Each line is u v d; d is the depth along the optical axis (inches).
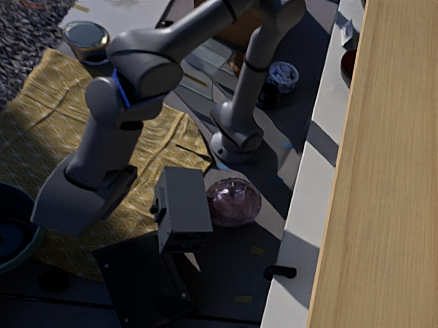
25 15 58.32
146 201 31.41
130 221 30.33
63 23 34.98
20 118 30.21
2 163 28.40
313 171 27.95
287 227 25.21
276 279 23.44
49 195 21.41
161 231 28.17
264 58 27.31
